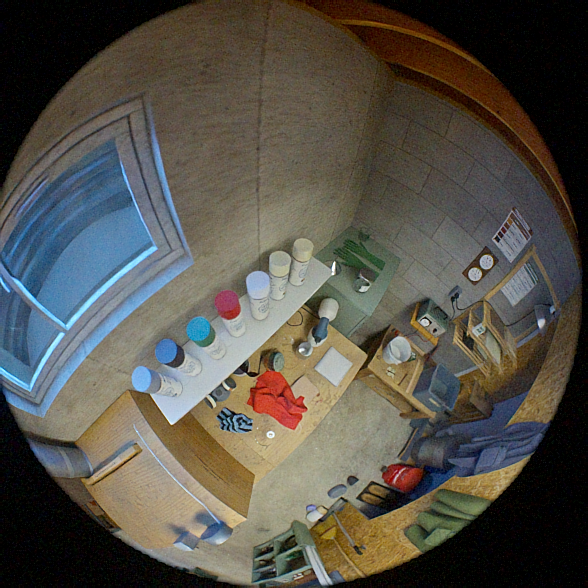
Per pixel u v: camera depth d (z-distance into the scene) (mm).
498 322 624
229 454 674
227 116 238
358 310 946
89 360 266
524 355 476
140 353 429
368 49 196
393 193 936
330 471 1186
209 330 433
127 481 211
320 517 771
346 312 1030
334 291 997
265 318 679
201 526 179
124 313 336
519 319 517
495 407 765
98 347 284
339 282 1002
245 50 126
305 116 355
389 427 1435
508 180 299
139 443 332
